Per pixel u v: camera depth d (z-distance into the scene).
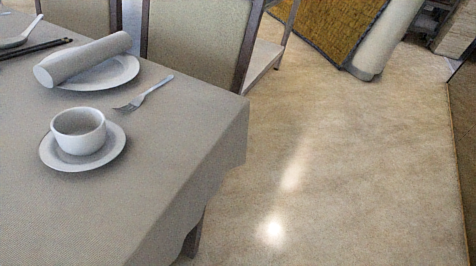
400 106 2.276
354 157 1.668
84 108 0.403
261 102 1.977
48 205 0.340
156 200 0.370
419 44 3.770
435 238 1.302
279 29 3.298
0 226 0.311
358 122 1.981
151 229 0.339
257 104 1.948
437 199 1.505
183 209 0.432
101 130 0.382
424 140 1.939
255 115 1.840
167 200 0.373
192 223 0.513
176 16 0.906
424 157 1.784
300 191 1.391
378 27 2.265
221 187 1.329
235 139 0.602
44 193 0.351
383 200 1.435
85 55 0.527
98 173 0.388
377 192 1.473
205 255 1.063
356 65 2.520
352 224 1.286
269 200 1.316
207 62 0.934
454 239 1.315
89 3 1.018
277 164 1.514
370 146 1.781
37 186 0.357
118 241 0.320
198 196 0.480
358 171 1.577
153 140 0.457
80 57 0.518
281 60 2.383
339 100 2.187
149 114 0.507
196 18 0.879
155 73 0.623
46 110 0.471
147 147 0.442
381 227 1.300
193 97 0.574
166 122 0.498
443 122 2.185
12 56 0.560
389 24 2.191
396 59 3.149
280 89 2.169
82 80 0.543
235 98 0.597
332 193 1.415
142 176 0.397
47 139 0.400
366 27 2.339
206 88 0.609
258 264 1.070
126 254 0.310
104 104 0.509
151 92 0.563
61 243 0.308
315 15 2.902
